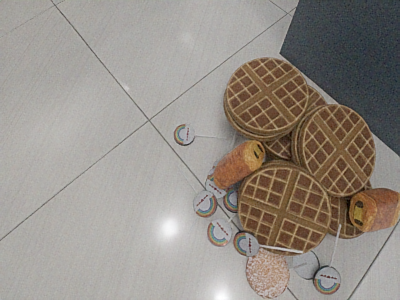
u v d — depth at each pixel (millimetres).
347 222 434
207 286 437
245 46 668
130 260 453
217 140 553
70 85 614
